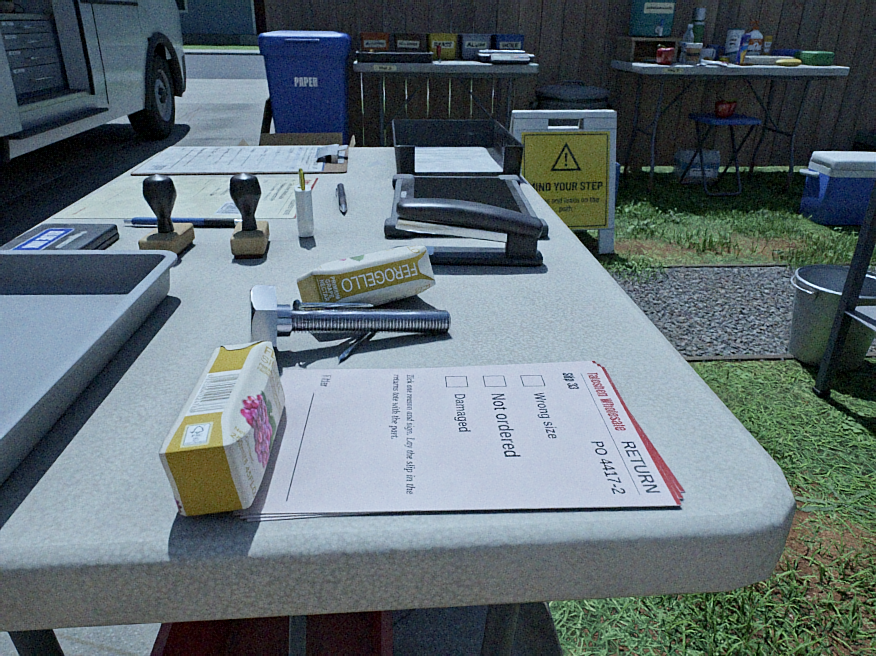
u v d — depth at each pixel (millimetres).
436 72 3531
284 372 431
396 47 3790
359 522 307
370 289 497
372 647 1059
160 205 622
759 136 4573
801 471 1546
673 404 406
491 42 3980
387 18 4070
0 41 2993
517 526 306
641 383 429
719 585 322
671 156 4584
